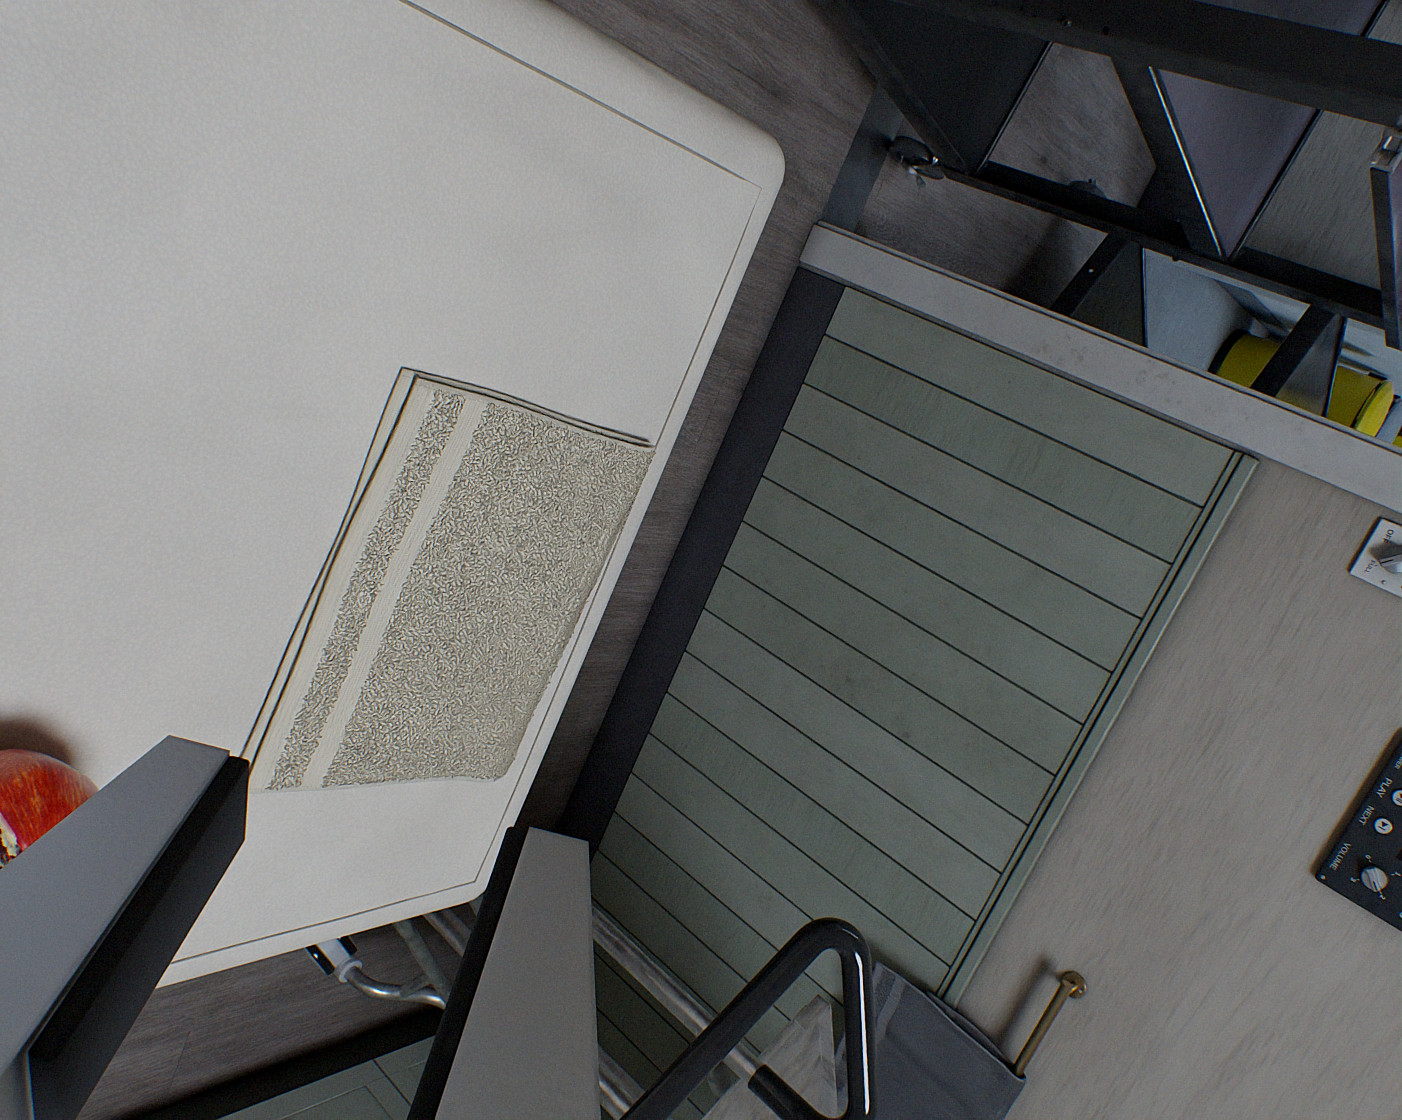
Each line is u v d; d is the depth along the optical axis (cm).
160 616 65.9
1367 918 157.5
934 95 186.0
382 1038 230.2
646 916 229.1
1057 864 182.5
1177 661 172.9
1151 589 174.5
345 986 217.0
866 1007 109.1
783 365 214.4
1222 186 164.5
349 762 81.2
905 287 199.7
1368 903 156.1
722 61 176.0
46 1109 8.4
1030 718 184.9
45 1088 8.3
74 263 53.6
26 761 59.2
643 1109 97.8
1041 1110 182.9
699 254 84.8
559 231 73.8
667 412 90.8
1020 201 199.6
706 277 86.5
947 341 195.1
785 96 189.7
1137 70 132.5
